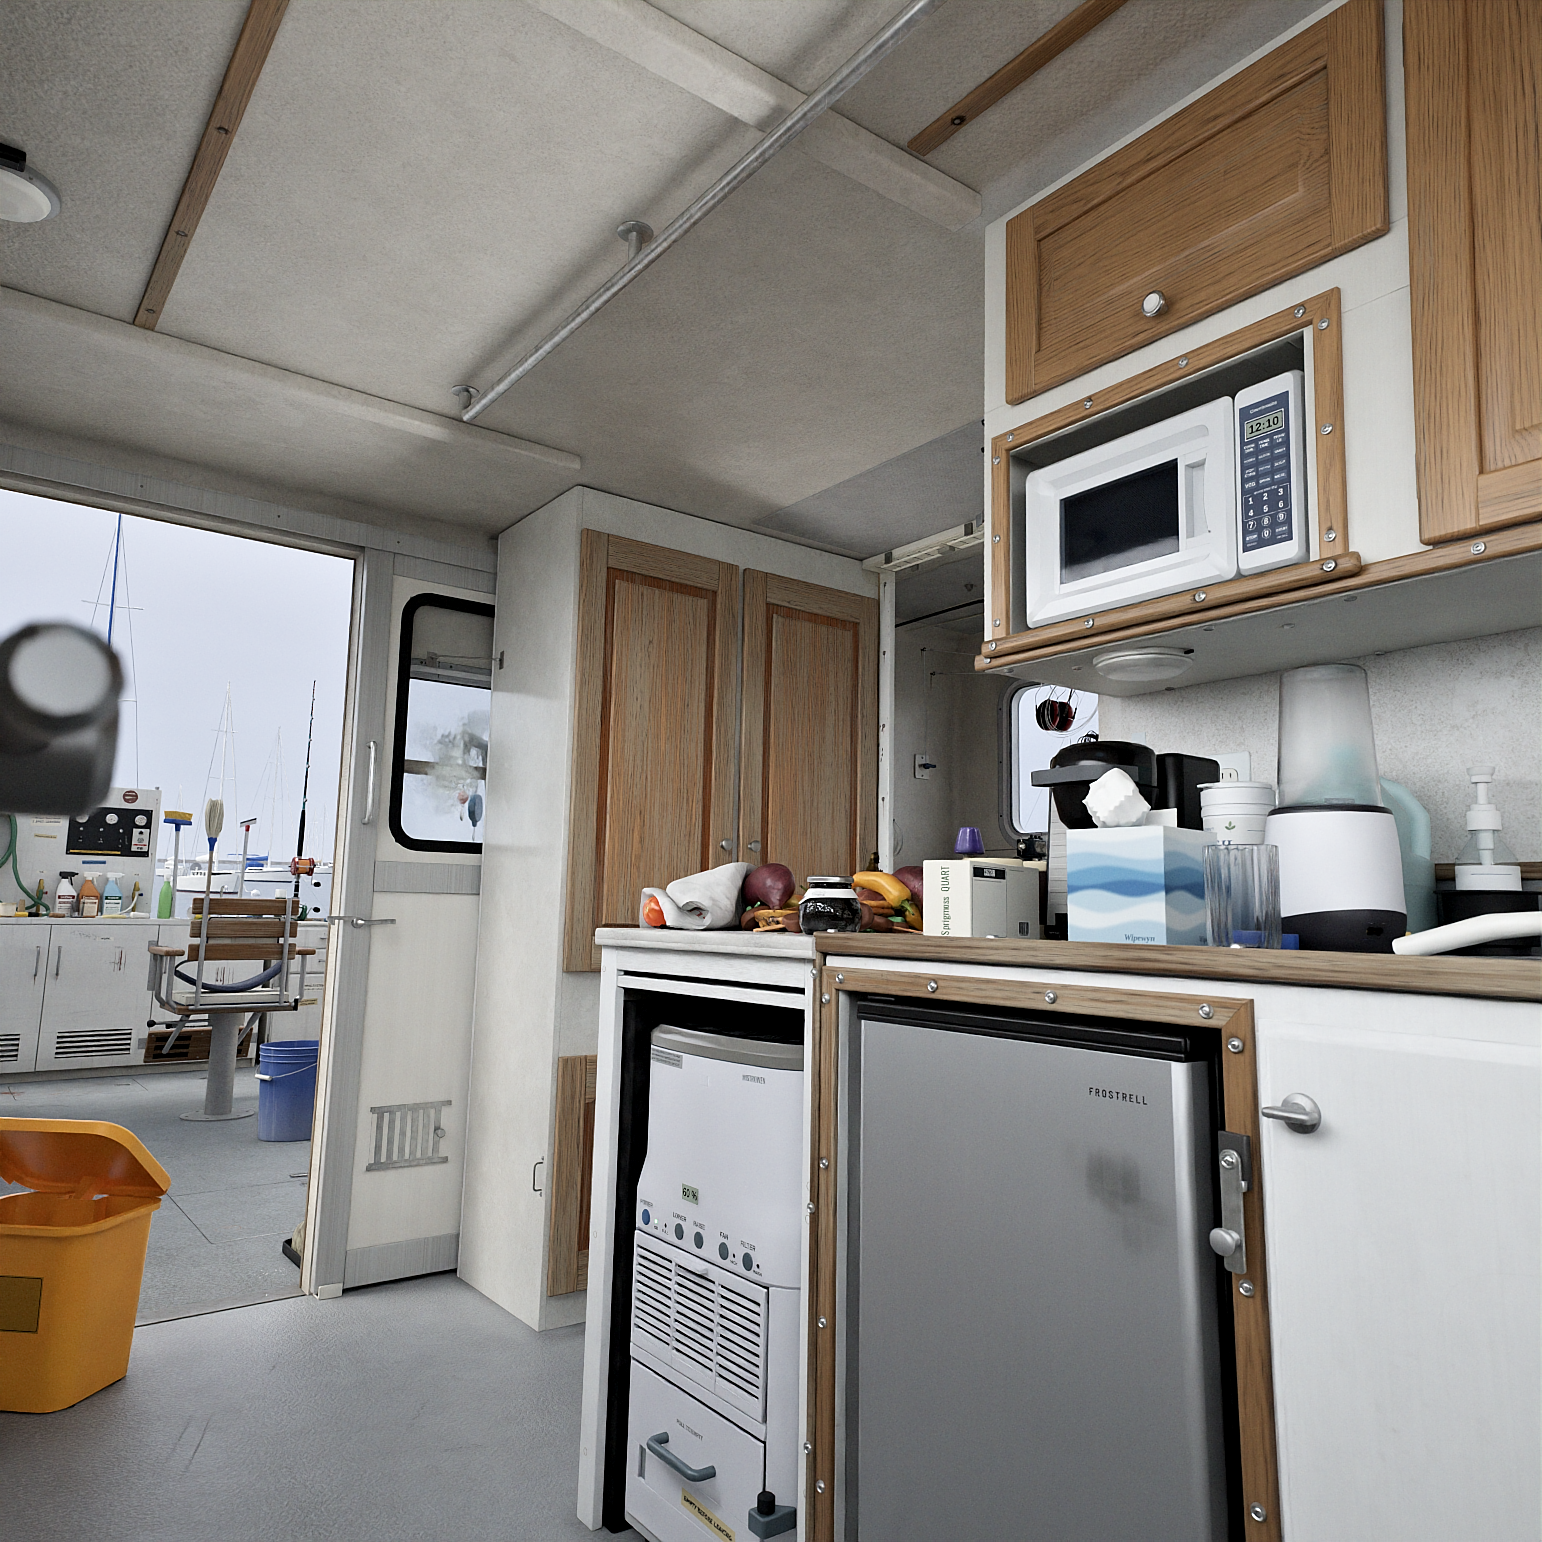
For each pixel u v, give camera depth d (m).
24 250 1.916
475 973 3.072
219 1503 1.853
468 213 1.768
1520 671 1.392
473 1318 2.668
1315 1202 0.911
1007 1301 1.151
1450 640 1.452
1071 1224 1.098
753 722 3.077
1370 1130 0.882
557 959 2.696
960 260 1.861
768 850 3.075
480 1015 3.018
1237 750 1.675
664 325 2.080
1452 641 1.456
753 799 3.053
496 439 2.546
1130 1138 1.054
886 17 1.375
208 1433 2.092
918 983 1.302
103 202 1.778
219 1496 1.874
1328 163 1.319
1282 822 1.200
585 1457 1.810
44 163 1.693
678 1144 1.693
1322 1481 0.891
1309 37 1.344
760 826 3.059
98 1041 6.592
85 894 6.711
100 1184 2.455
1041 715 3.724
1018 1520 1.119
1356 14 1.301
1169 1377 1.004
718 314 2.038
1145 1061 1.048
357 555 3.079
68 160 1.684
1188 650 1.508
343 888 2.924
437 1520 1.802
